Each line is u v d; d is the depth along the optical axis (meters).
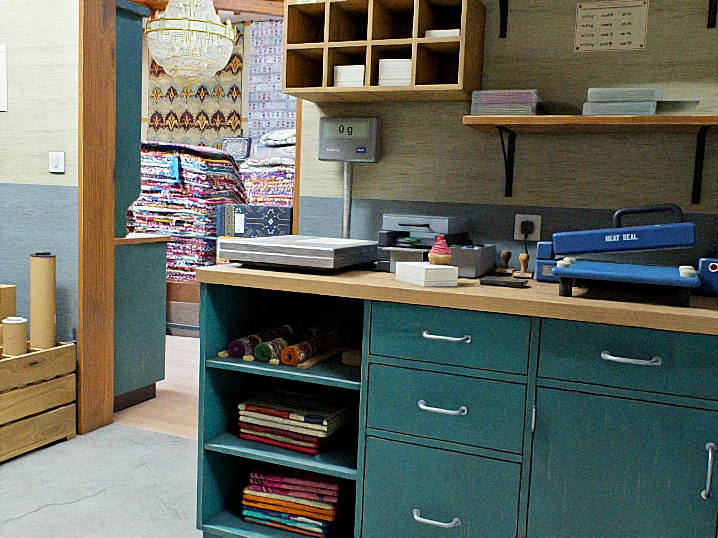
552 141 2.289
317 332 2.408
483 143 2.375
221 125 12.988
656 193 2.181
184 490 2.641
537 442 1.747
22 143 3.175
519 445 1.765
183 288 5.321
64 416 3.074
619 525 1.686
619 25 2.184
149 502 2.528
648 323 1.615
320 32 2.566
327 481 2.109
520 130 2.247
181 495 2.597
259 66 12.564
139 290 3.570
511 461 1.780
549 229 2.313
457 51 2.287
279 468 2.198
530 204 2.331
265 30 12.492
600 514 1.701
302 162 2.642
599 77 2.219
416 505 1.885
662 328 1.604
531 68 2.296
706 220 2.133
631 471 1.666
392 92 2.267
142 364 3.636
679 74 2.131
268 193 6.476
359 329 2.580
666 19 2.133
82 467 2.815
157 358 3.743
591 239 2.029
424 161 2.459
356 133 2.451
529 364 1.739
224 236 5.220
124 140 3.388
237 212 5.161
